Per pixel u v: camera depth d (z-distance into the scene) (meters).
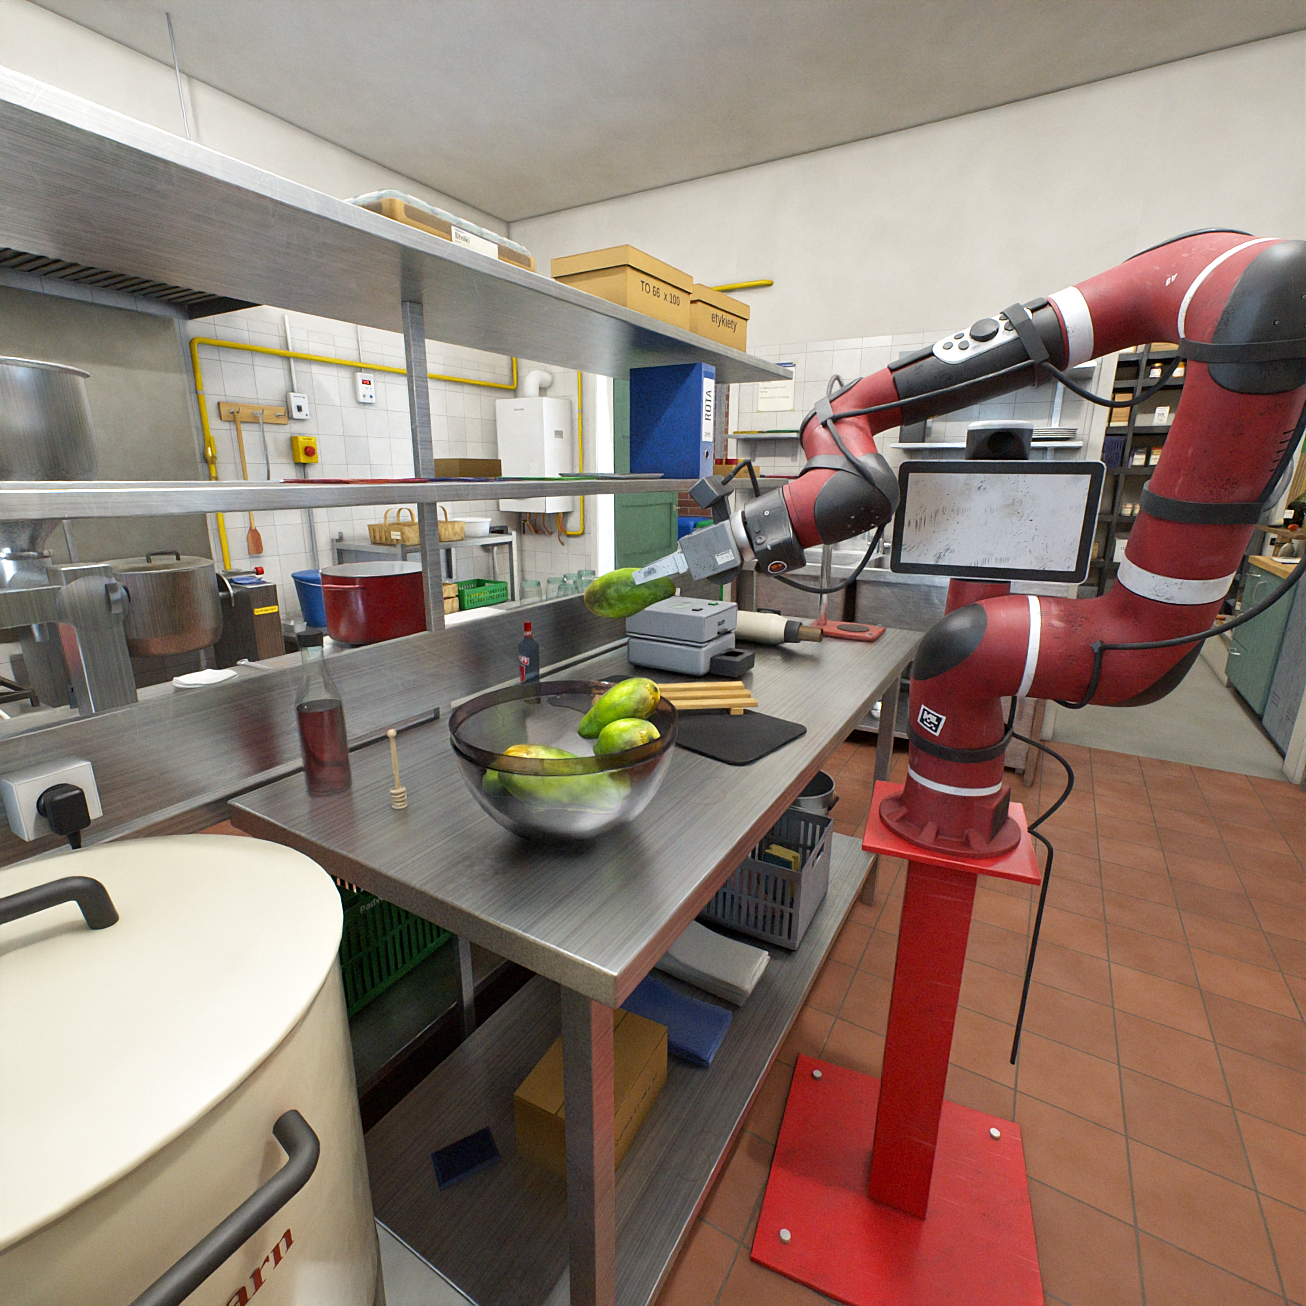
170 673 3.080
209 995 0.408
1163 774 3.074
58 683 2.385
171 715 0.850
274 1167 0.413
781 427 3.817
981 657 0.875
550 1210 1.056
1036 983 1.805
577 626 1.568
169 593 2.516
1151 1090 1.497
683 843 0.824
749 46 2.589
